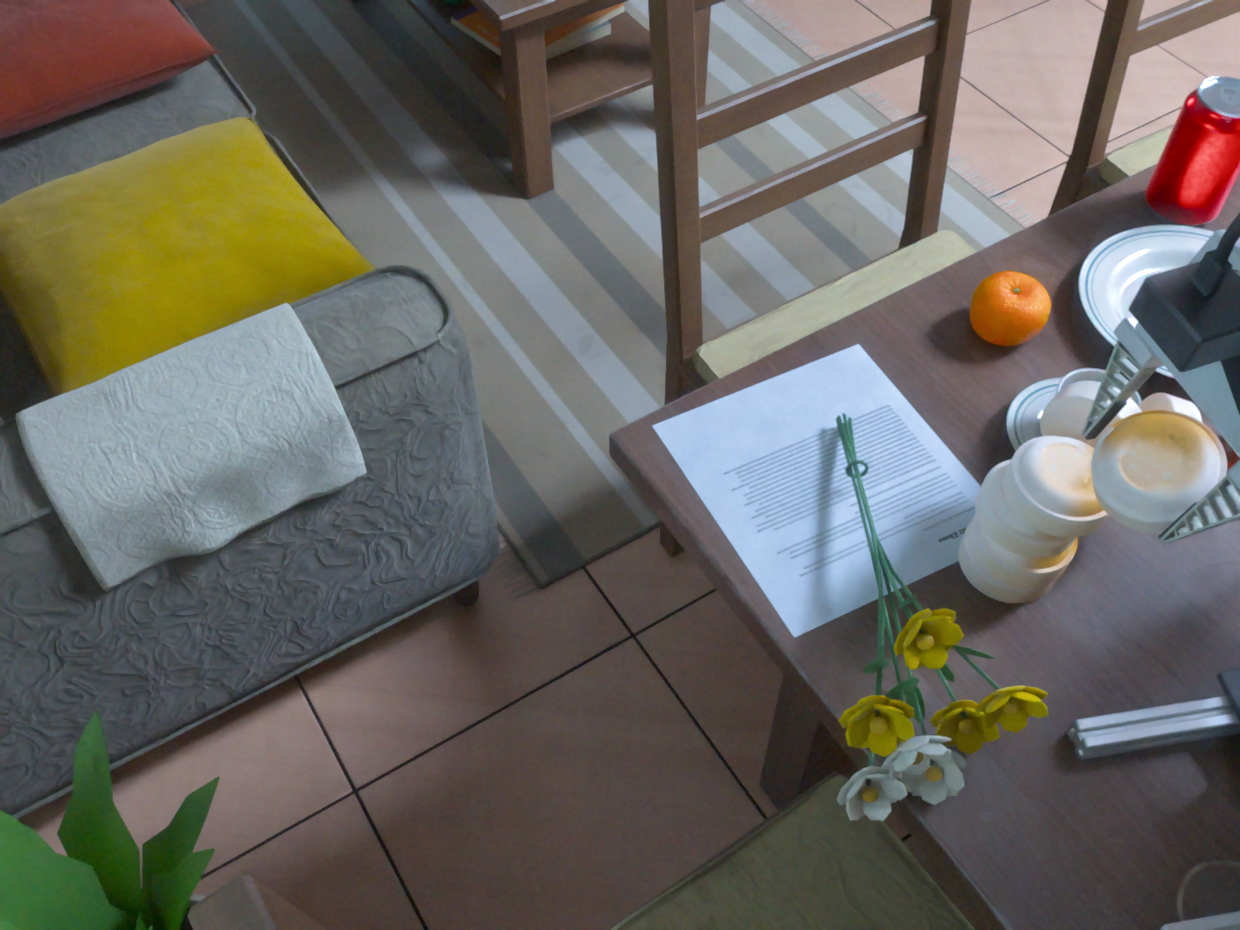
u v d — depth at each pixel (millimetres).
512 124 2149
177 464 1149
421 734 1599
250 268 1374
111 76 1678
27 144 1704
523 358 2005
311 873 1487
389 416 1270
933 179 1468
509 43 2001
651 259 2149
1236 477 606
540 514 1809
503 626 1699
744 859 1024
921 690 797
